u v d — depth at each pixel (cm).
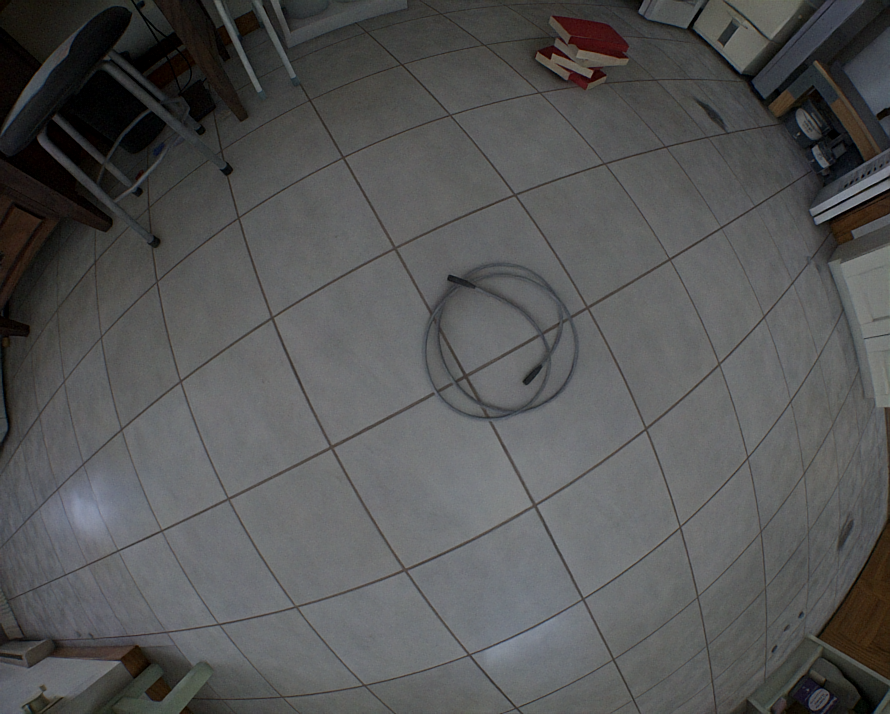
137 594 46.8
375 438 52.1
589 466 51.7
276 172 57.3
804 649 38.9
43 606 42.0
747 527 49.7
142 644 44.5
